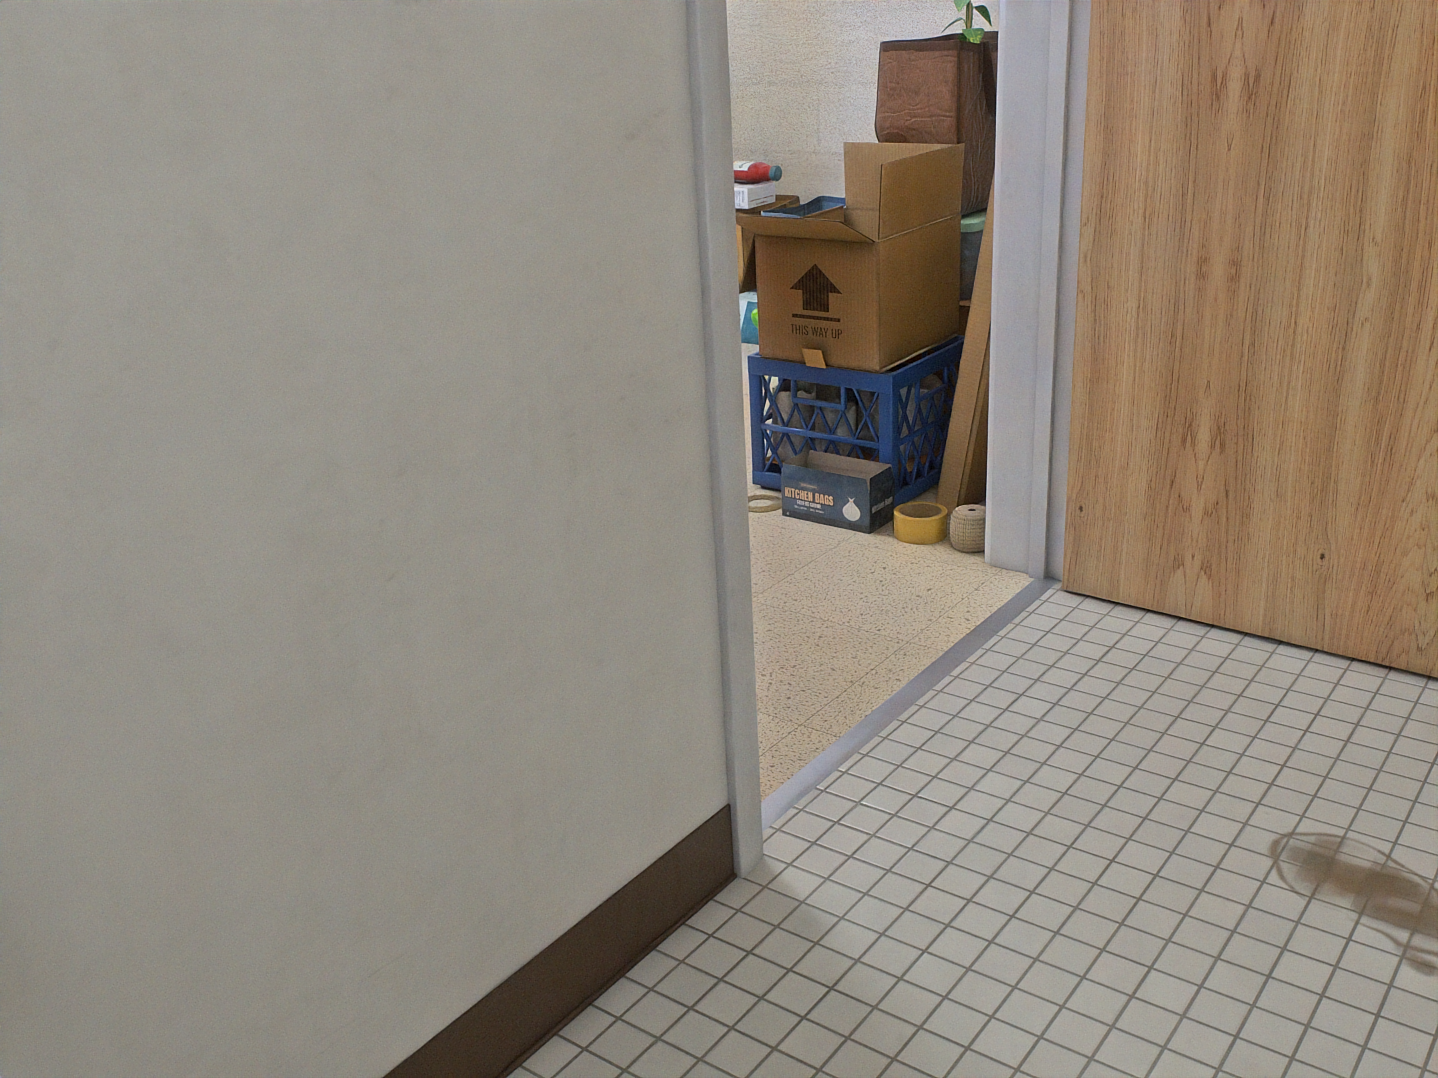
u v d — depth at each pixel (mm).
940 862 1615
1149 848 1621
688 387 1365
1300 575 2025
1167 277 2004
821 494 2606
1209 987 1398
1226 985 1399
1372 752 1791
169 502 926
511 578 1211
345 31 968
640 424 1316
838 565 2443
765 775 1810
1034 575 2348
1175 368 2041
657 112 1250
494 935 1285
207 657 974
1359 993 1379
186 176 892
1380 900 1511
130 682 928
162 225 885
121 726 929
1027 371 2243
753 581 2396
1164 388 2062
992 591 2310
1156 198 1977
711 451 1413
